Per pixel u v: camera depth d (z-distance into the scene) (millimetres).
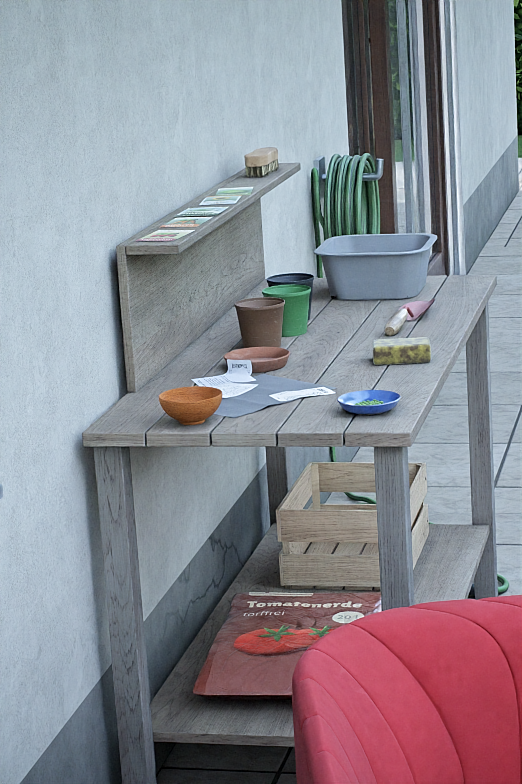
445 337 4178
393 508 3513
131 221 3965
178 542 4303
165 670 4195
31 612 3367
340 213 5704
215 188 4511
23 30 3343
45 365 3445
